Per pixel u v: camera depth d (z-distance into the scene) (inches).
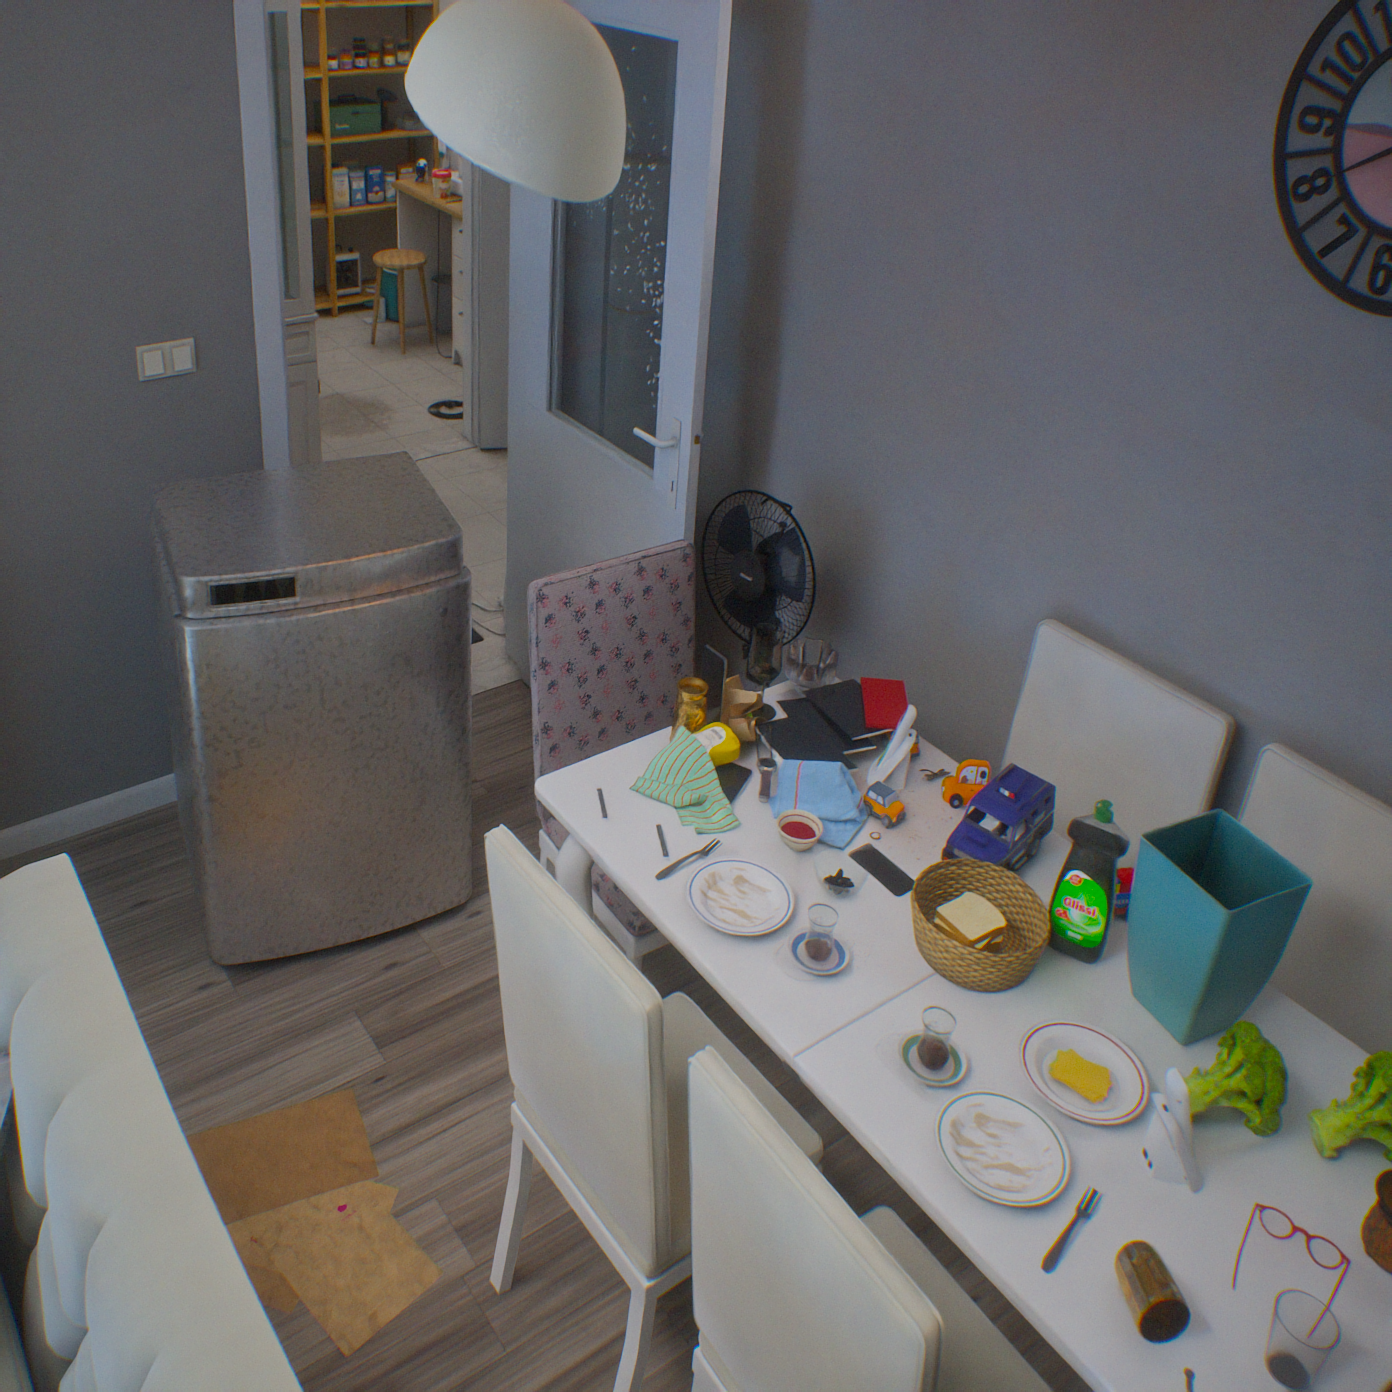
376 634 125.36
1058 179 112.43
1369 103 89.40
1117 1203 76.96
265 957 135.14
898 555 137.32
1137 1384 67.63
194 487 134.67
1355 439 95.57
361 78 321.43
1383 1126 79.58
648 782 110.00
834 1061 85.51
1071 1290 72.10
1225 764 109.71
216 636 119.80
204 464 147.41
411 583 126.58
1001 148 116.72
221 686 121.89
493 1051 128.34
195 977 135.11
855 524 141.87
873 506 139.03
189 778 129.17
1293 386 98.71
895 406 133.59
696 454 142.14
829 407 141.75
